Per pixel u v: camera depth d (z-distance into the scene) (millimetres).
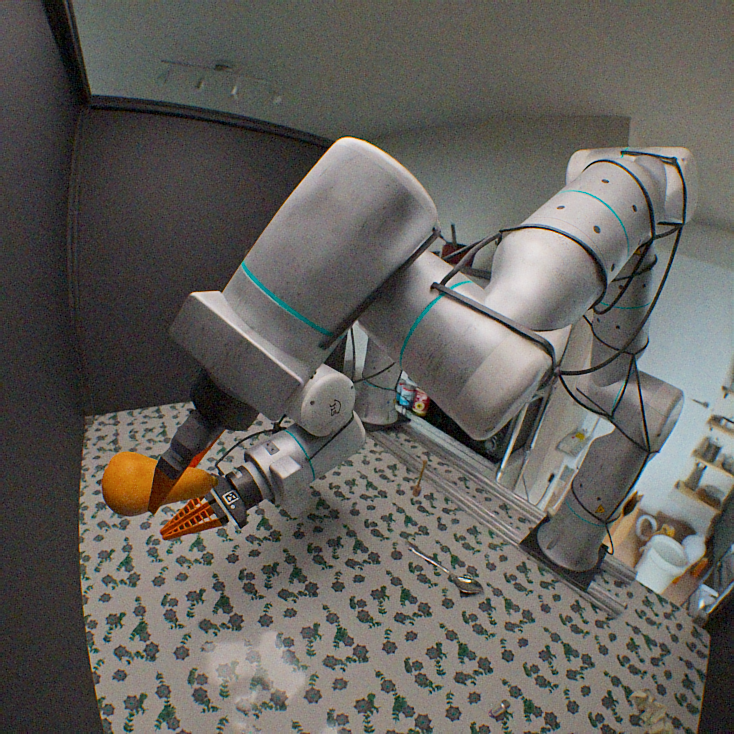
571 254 238
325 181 192
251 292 209
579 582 550
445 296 247
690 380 1888
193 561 529
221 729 279
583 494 573
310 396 457
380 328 279
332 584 552
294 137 923
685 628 433
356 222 194
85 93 465
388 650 442
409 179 190
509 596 559
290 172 994
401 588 564
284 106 1697
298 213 198
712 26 351
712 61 454
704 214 1550
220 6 710
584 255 239
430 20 774
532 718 328
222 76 1267
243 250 1008
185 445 227
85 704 214
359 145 186
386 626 485
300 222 197
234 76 1278
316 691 362
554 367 234
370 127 1962
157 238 824
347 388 499
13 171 256
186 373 1035
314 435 515
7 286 289
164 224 821
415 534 704
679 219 292
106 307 797
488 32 773
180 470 228
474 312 237
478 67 1015
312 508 734
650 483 2165
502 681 393
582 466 598
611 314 462
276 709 325
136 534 543
